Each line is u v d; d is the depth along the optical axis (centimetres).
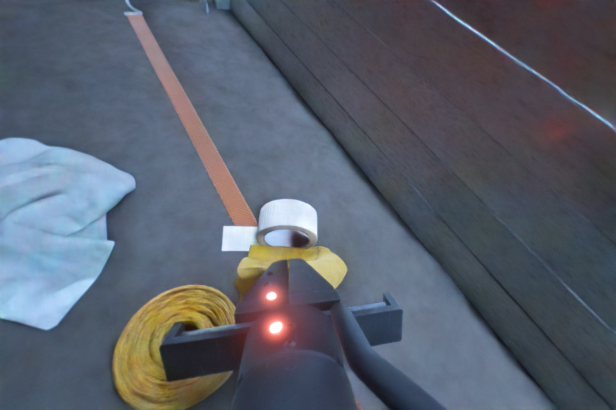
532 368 39.0
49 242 27.5
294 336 12.4
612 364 30.4
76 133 42.4
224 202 42.6
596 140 24.5
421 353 37.5
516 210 33.2
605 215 25.9
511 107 29.2
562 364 35.2
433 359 37.5
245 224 41.3
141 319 20.6
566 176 27.3
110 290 31.5
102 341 28.6
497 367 39.4
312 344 12.1
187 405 18.6
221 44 69.8
